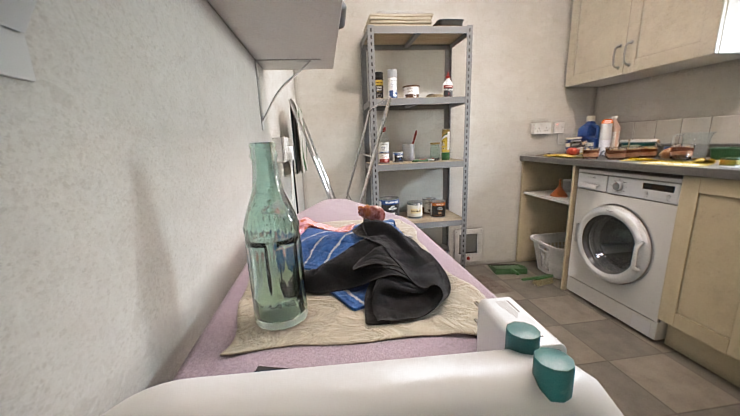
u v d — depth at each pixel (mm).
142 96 304
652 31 1775
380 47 2223
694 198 1373
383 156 2111
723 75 1714
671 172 1439
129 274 266
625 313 1759
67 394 197
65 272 202
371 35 1870
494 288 2262
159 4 350
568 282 2168
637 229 1614
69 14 220
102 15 254
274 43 730
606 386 1354
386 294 393
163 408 90
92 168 232
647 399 1280
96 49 245
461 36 2087
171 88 365
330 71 2219
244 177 667
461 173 2507
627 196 1707
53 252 194
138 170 289
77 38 226
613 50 2015
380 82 2135
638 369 1443
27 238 178
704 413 1207
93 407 217
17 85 178
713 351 1400
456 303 381
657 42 1753
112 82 261
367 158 2380
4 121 170
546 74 2425
